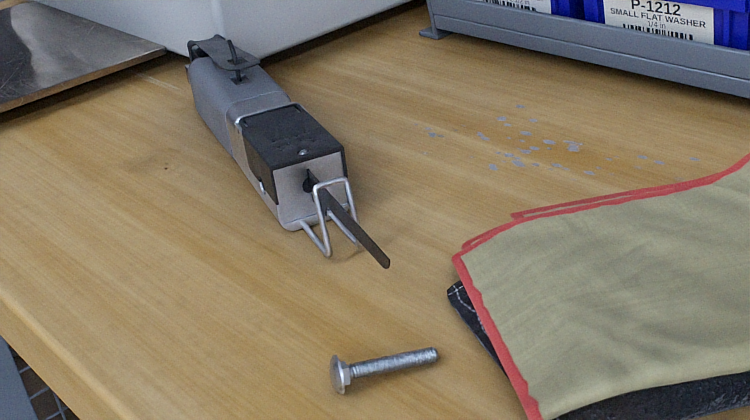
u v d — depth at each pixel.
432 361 0.314
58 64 0.613
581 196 0.411
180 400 0.314
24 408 0.939
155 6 0.611
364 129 0.504
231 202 0.443
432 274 0.367
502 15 0.563
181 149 0.507
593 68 0.550
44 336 0.359
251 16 0.573
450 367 0.314
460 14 0.593
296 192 0.402
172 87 0.599
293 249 0.397
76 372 0.338
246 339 0.341
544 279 0.323
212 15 0.558
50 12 0.740
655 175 0.422
